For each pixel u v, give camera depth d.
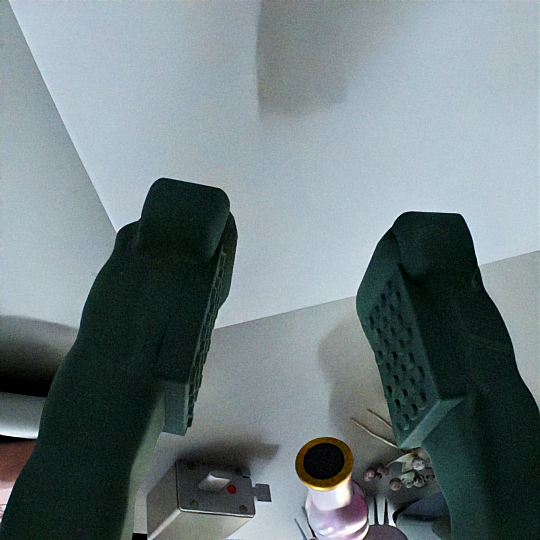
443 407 0.092
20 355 0.212
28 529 0.068
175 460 0.288
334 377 0.253
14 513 0.069
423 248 0.103
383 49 0.128
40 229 0.171
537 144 0.154
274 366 0.240
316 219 0.162
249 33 0.121
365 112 0.140
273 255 0.170
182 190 0.100
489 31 0.127
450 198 0.164
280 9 0.118
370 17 0.122
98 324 0.091
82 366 0.085
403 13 0.122
